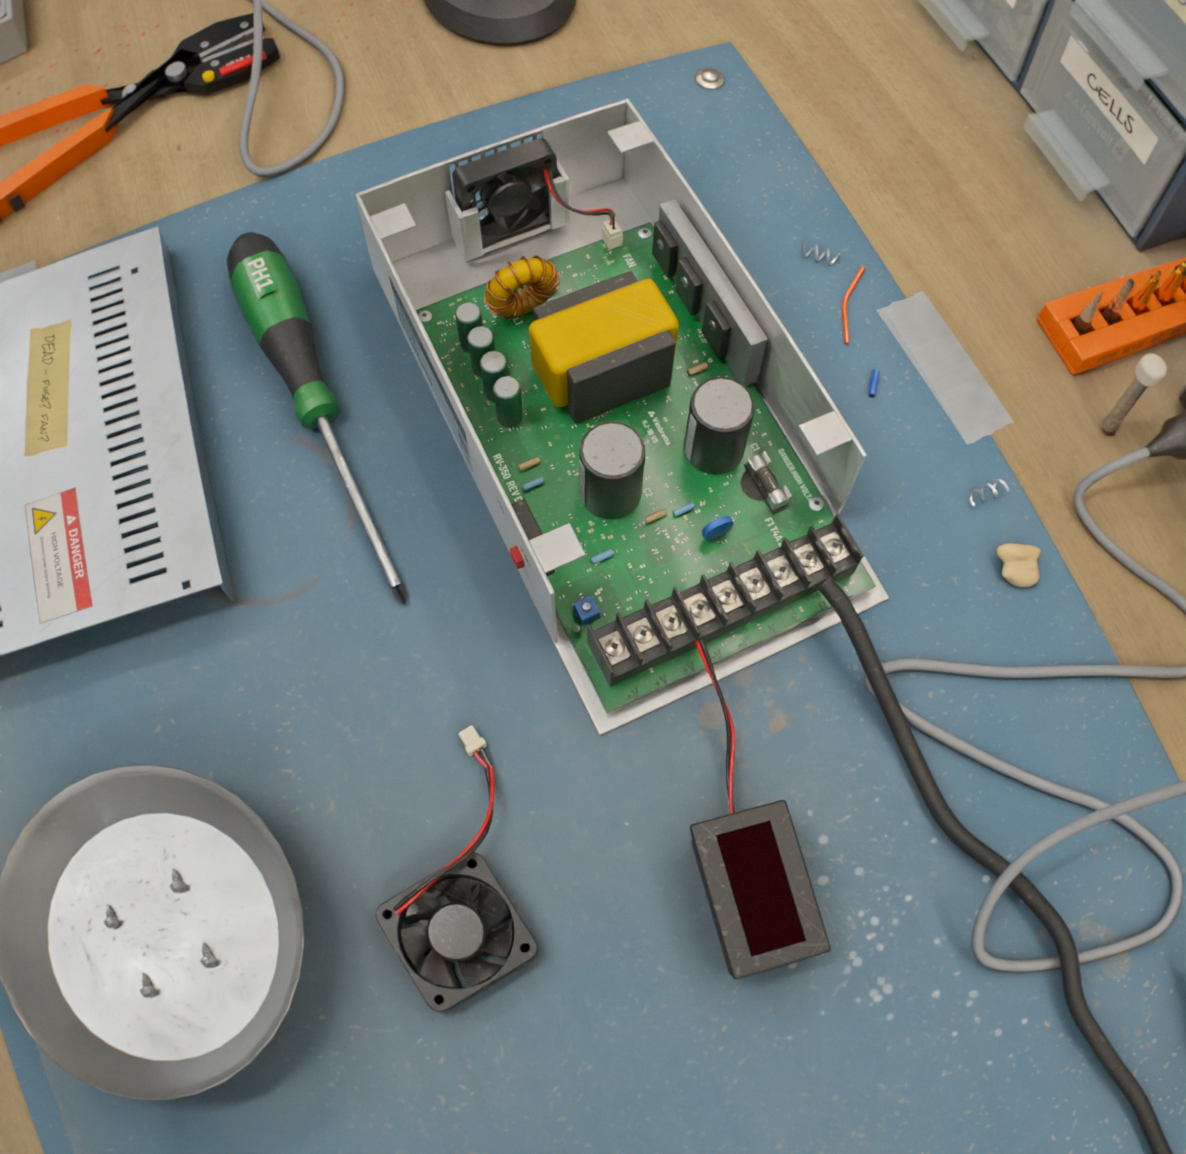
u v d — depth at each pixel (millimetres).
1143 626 412
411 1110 343
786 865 355
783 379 415
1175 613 414
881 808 383
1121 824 379
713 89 505
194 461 409
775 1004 358
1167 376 455
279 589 409
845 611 386
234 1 534
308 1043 350
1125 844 378
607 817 381
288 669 398
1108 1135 338
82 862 361
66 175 489
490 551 416
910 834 380
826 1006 358
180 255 466
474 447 386
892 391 445
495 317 445
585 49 518
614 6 530
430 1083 346
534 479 419
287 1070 346
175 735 388
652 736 392
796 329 455
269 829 377
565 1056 351
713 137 494
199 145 494
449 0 512
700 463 416
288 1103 342
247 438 433
